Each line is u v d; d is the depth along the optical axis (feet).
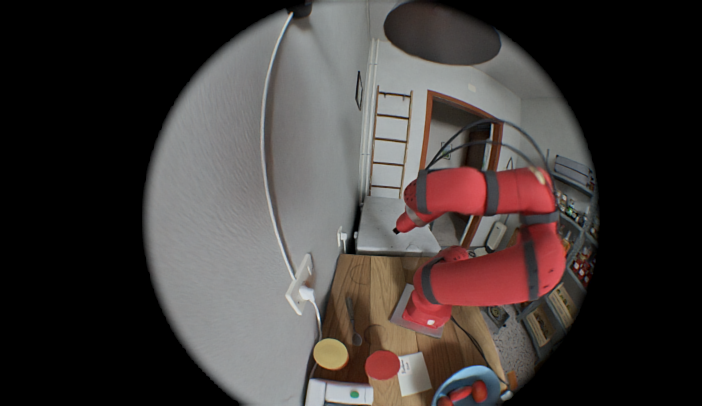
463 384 0.475
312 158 0.916
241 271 0.337
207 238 0.208
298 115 0.591
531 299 0.240
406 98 3.766
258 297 0.403
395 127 4.318
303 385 0.482
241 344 0.221
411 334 1.109
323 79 0.717
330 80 0.845
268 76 0.250
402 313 1.313
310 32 0.265
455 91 3.392
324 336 1.035
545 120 1.812
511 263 0.334
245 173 0.346
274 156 0.494
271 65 0.225
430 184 0.770
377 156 4.834
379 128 4.351
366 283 1.721
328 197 1.461
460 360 0.741
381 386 0.617
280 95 0.386
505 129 3.772
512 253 0.346
